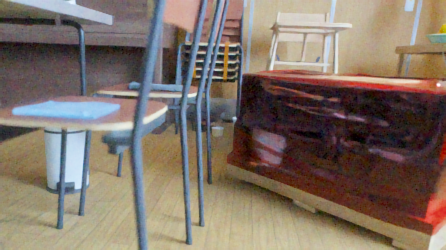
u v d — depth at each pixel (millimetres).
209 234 1206
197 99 1155
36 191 1509
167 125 2894
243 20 2744
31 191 1506
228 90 3163
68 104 847
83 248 1089
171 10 651
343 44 2933
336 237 1222
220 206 1435
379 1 2816
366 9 2844
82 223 1246
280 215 1376
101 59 2839
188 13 786
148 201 1454
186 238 1133
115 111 817
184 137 1039
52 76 2935
